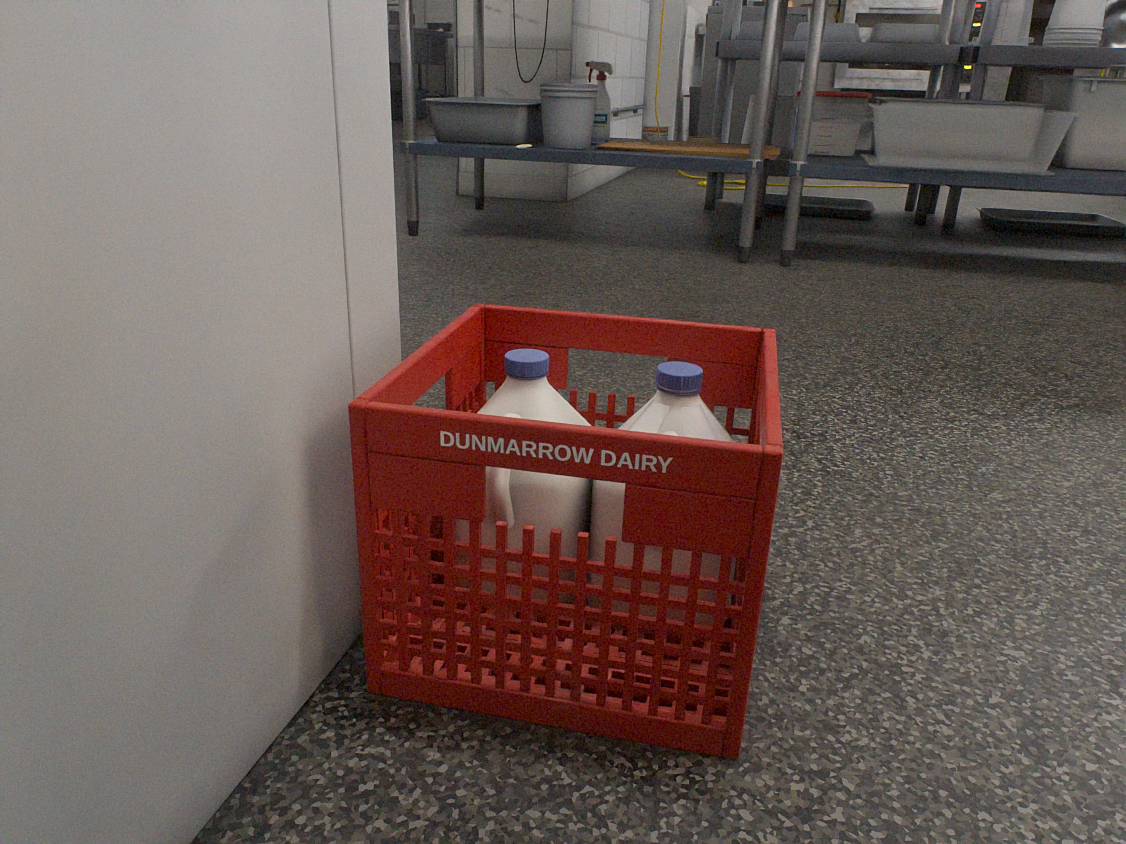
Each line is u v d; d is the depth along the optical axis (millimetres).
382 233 777
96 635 495
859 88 8723
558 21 3465
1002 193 4488
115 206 467
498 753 704
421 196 3758
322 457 724
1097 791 685
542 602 695
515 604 699
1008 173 2350
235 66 549
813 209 3549
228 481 599
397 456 670
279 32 589
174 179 508
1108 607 928
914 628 882
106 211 461
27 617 445
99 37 442
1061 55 3052
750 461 604
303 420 686
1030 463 1278
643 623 678
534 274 2374
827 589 945
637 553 654
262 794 658
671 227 3178
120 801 534
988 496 1171
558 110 2625
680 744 710
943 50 3165
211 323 559
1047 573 990
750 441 932
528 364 826
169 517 544
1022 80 9122
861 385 1584
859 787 681
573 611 689
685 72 6739
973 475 1233
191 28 506
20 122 404
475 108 2719
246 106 565
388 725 731
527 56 3548
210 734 618
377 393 688
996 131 2595
